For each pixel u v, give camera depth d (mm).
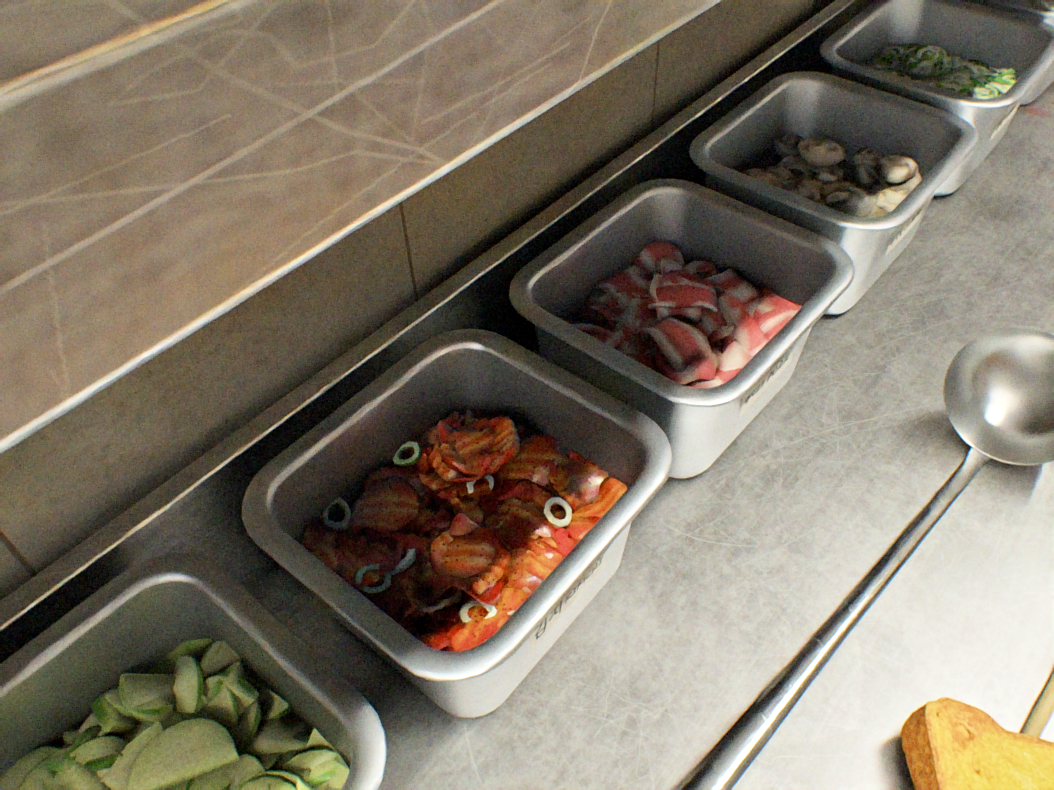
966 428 553
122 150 60
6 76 52
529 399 486
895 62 785
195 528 438
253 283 75
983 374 560
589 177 623
